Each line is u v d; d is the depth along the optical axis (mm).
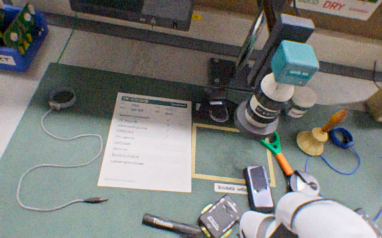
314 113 833
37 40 794
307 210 323
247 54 754
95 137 650
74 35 846
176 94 776
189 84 809
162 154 655
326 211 304
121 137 661
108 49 837
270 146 714
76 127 656
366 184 714
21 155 592
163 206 583
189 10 668
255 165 685
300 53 406
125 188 591
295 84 428
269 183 645
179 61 864
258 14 656
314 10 864
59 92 707
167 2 653
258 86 482
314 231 293
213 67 856
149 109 727
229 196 596
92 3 665
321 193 673
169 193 602
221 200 588
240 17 870
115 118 690
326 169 718
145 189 598
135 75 790
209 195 617
